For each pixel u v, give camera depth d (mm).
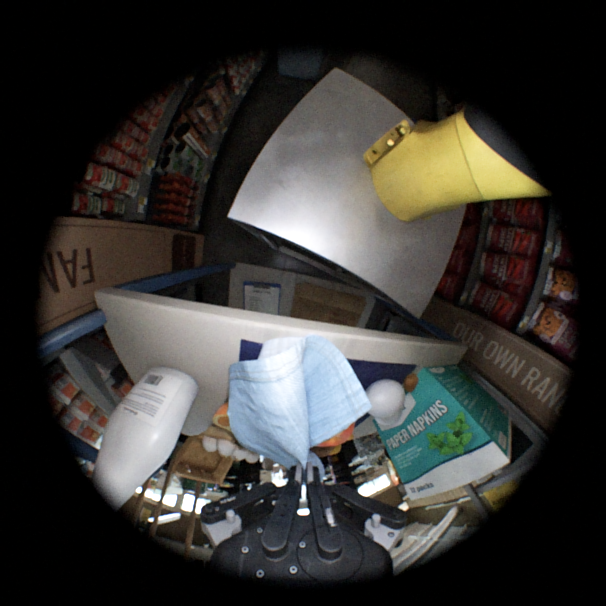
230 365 144
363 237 187
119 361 122
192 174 347
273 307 800
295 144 108
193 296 733
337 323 909
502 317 318
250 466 1382
